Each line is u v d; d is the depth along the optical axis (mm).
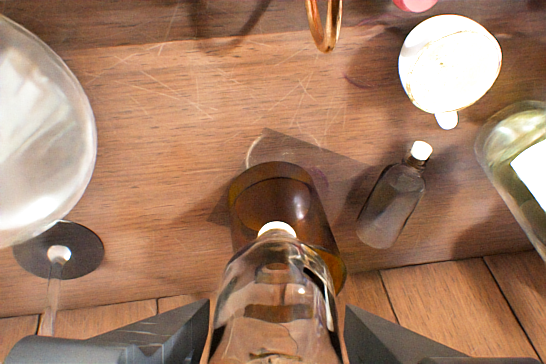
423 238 581
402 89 461
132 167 470
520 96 483
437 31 386
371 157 502
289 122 465
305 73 438
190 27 401
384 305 566
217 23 402
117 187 481
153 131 451
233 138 467
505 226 588
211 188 497
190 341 151
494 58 400
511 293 575
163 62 415
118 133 447
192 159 474
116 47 402
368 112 470
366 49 432
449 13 423
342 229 555
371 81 451
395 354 125
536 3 429
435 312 560
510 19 434
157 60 413
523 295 573
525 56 458
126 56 407
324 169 502
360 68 442
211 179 491
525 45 451
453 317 555
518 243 609
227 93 439
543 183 423
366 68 443
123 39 399
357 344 156
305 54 427
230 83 434
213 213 516
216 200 507
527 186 434
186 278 566
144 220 509
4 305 553
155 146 460
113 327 552
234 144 471
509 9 429
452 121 432
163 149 463
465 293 576
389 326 148
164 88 428
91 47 399
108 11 385
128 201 493
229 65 424
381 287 583
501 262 605
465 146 510
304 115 463
